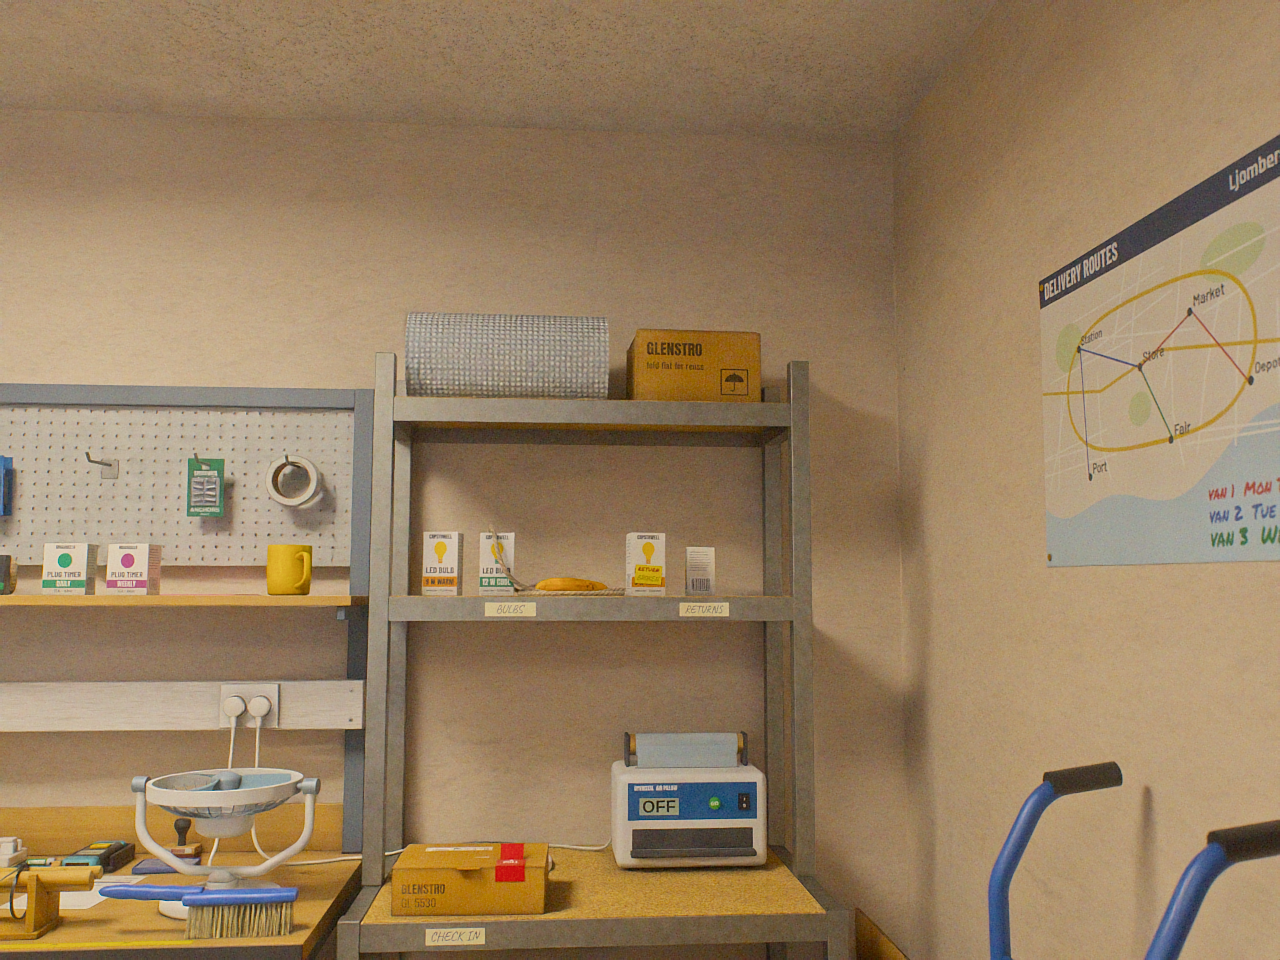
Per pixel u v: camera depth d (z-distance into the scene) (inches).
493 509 91.20
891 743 92.07
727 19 76.87
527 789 89.17
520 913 68.68
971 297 78.51
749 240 95.40
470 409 79.44
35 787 86.00
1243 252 47.54
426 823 88.24
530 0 74.45
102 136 91.54
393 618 77.50
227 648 88.28
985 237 76.07
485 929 67.63
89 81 86.26
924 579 87.77
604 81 86.13
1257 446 46.44
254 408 88.93
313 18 76.81
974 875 76.88
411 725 88.90
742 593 92.27
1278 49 45.43
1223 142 49.11
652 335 83.40
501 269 93.28
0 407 87.25
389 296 92.24
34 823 84.45
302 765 87.87
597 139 95.15
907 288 92.71
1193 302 51.22
